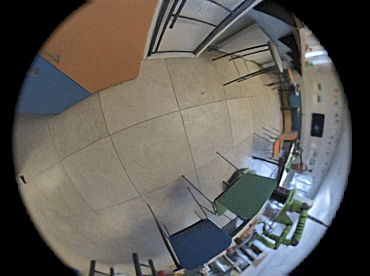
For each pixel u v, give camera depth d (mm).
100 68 322
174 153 1013
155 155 937
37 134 326
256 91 1538
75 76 246
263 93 1701
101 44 181
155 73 797
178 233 714
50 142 428
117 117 740
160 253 1250
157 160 952
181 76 904
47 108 250
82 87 372
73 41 94
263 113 1752
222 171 1369
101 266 674
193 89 983
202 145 1138
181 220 1237
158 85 835
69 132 538
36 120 302
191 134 1057
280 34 374
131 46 281
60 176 503
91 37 126
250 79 1414
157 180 983
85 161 647
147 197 964
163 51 681
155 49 599
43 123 359
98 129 678
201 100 1042
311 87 1371
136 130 830
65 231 450
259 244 3010
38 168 341
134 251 989
